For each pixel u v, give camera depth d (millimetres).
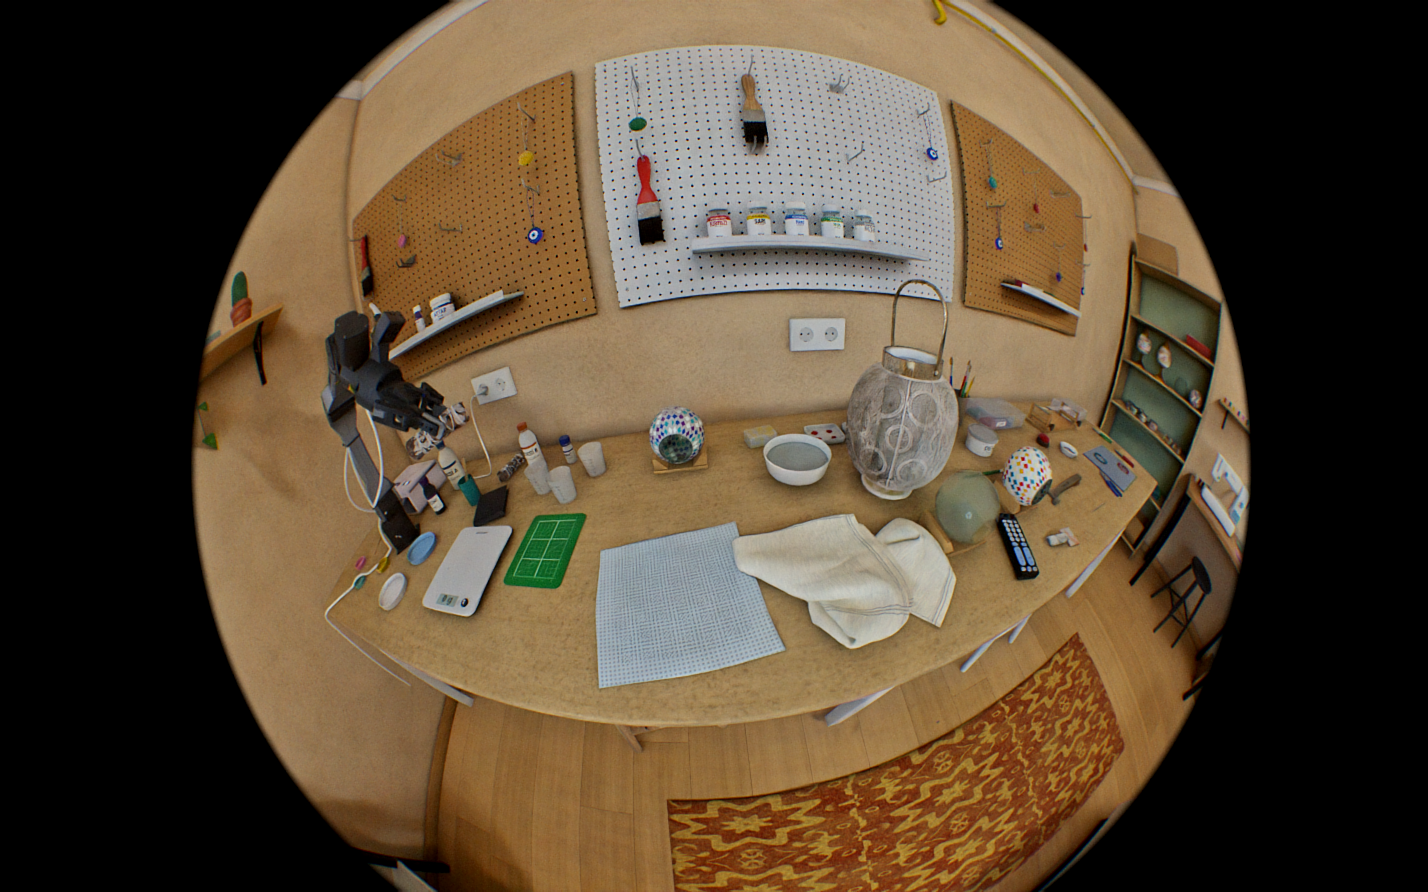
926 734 594
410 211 337
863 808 444
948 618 312
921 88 251
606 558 472
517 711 750
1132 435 725
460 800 334
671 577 436
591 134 388
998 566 351
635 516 556
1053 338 699
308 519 286
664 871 317
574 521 551
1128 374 681
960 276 620
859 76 274
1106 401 885
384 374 216
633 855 358
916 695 726
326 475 383
